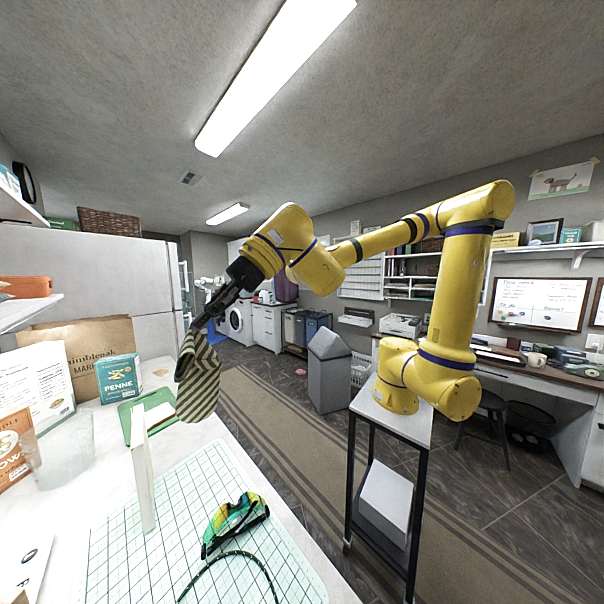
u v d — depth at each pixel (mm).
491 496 1143
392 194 2162
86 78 878
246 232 4136
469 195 536
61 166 1587
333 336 1755
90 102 1000
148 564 330
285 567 326
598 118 1122
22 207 553
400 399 756
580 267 1355
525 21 687
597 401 1092
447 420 1696
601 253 1282
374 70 850
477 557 896
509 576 839
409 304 2160
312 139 1284
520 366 1294
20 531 375
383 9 654
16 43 744
